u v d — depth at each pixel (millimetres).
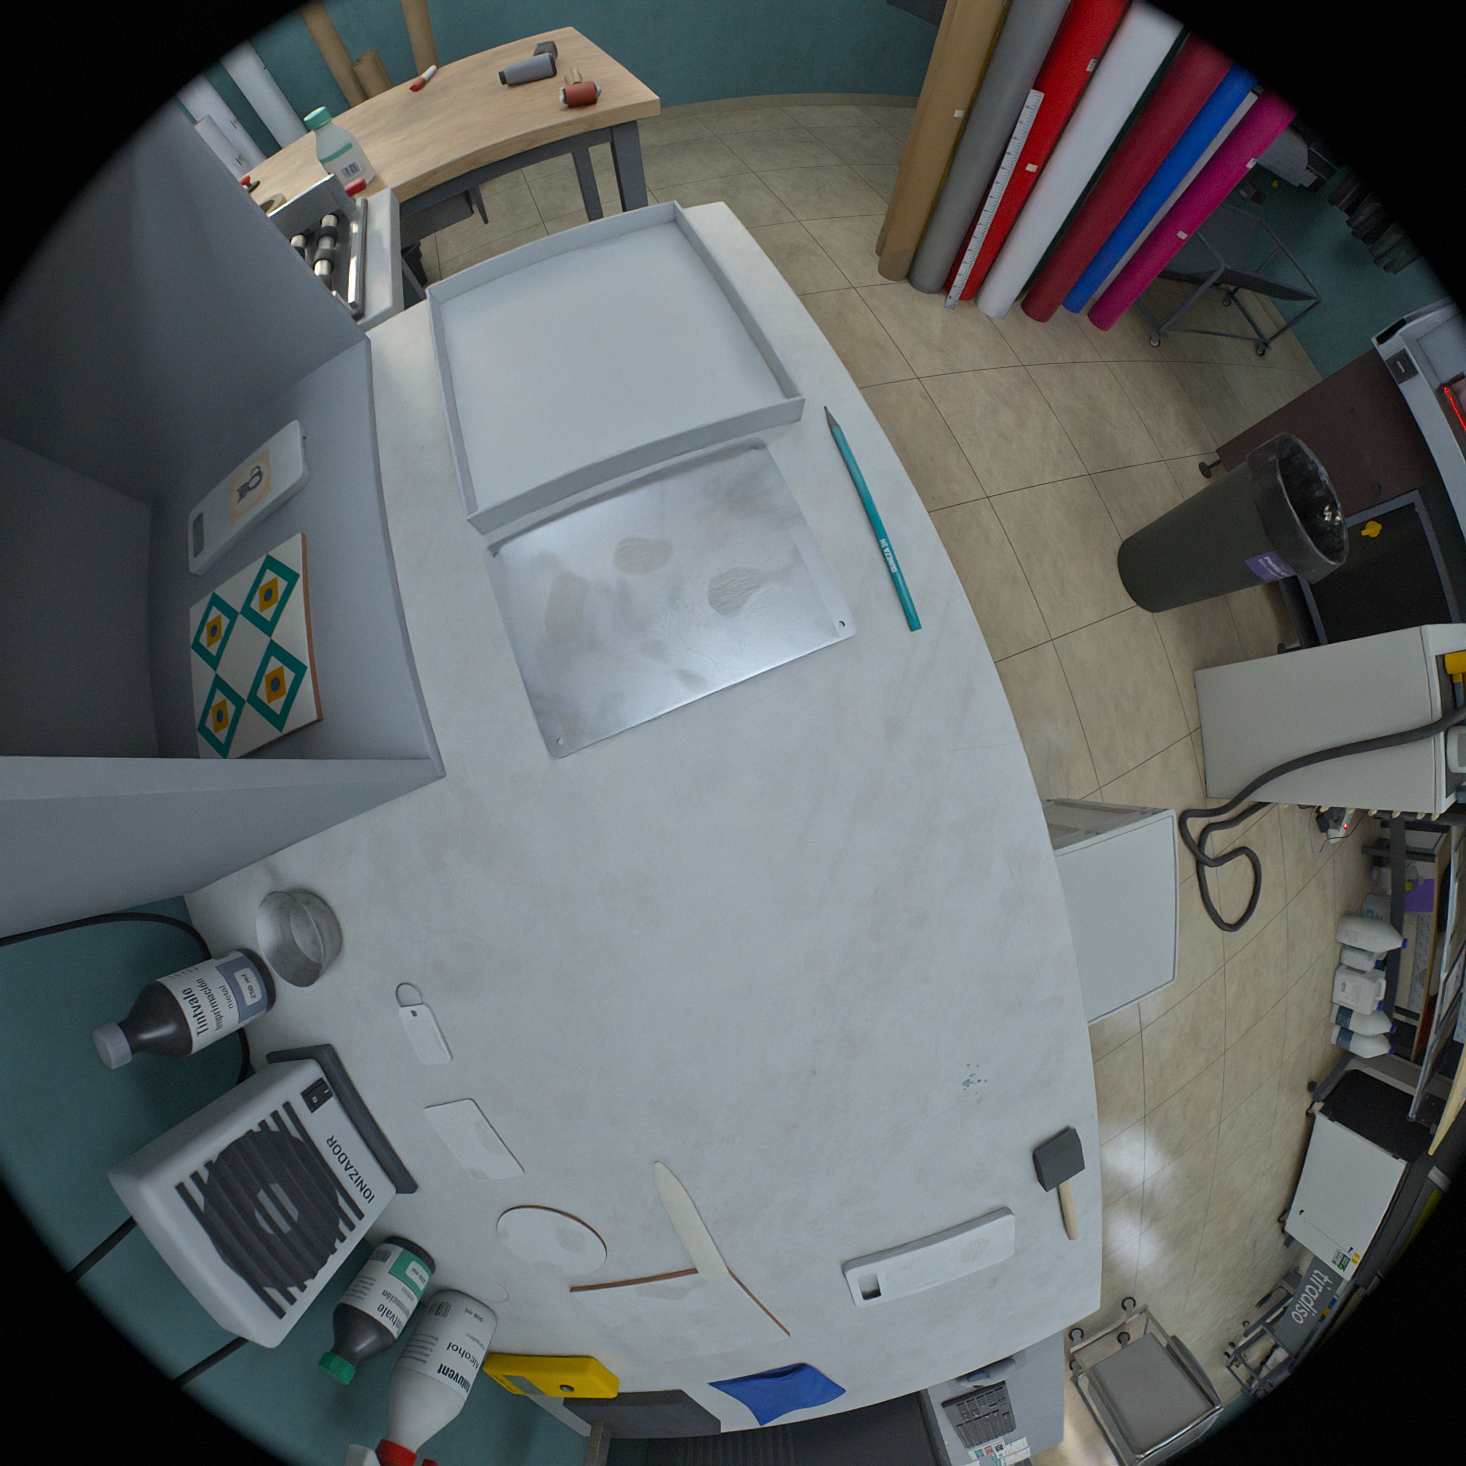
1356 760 642
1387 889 1168
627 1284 266
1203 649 1202
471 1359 204
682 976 283
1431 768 434
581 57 349
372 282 304
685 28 815
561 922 284
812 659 290
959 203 861
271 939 261
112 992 182
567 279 298
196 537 280
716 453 292
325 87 537
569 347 295
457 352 296
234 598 272
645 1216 275
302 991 280
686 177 1270
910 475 1215
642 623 287
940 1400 403
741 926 284
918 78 1121
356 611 279
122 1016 182
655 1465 229
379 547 280
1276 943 1165
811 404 296
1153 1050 1154
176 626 279
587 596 288
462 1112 275
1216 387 1248
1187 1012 1158
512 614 288
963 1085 280
